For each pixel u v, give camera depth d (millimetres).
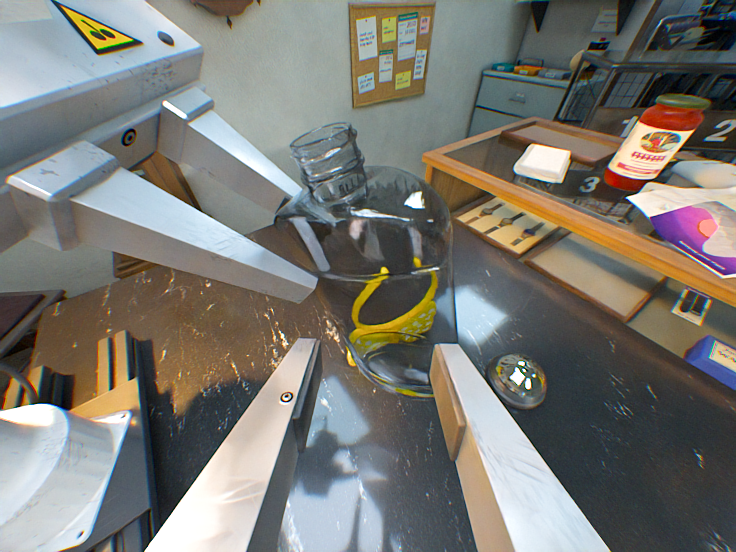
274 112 1420
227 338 481
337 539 297
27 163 80
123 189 92
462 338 472
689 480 327
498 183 659
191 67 135
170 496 326
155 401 406
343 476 337
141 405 360
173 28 129
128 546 268
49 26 89
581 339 466
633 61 1129
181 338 483
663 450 349
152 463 347
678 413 380
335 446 360
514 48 2156
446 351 93
